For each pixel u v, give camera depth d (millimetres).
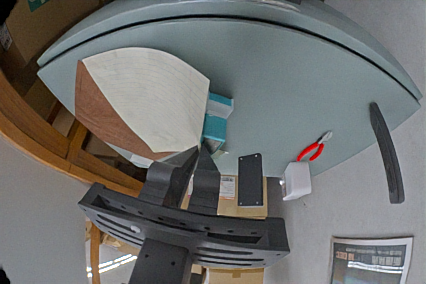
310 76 154
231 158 420
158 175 98
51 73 116
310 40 111
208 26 112
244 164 384
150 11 99
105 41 108
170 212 83
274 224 83
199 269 710
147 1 108
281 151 361
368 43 109
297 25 109
